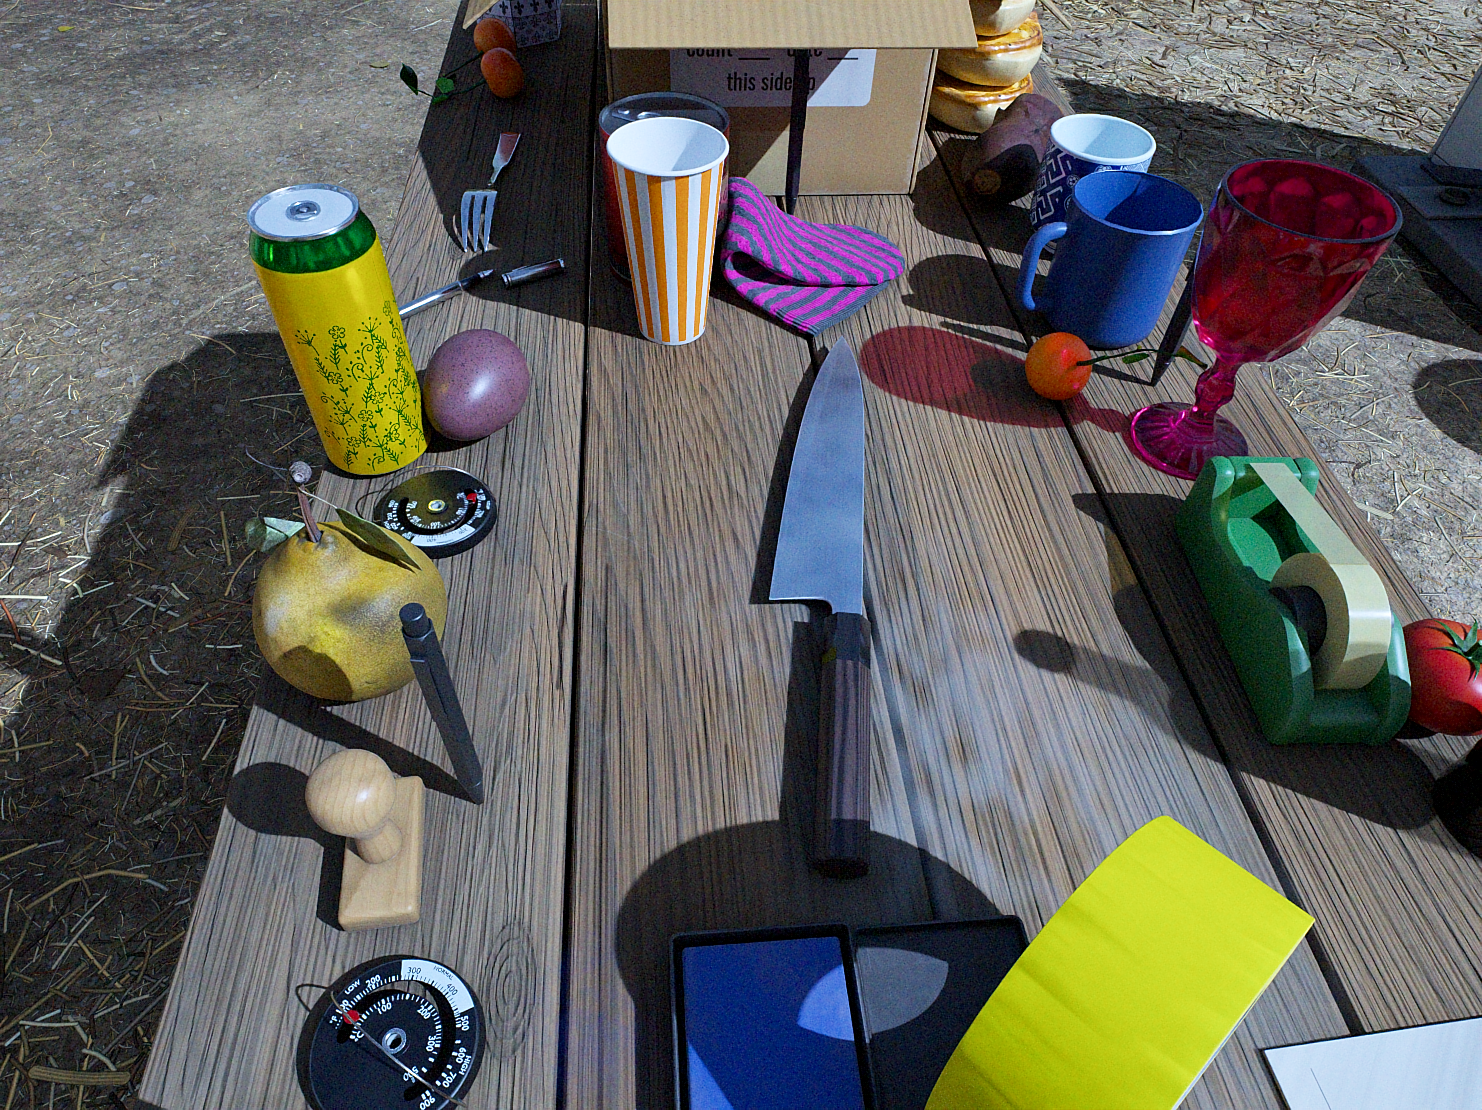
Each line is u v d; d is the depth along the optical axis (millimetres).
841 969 373
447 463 575
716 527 547
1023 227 780
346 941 388
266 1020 367
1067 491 576
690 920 398
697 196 574
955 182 830
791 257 700
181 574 1517
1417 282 2203
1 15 2979
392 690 444
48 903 1168
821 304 684
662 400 620
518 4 959
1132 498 573
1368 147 2660
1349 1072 364
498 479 568
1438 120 2787
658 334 654
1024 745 458
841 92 742
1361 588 435
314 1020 368
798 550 522
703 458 585
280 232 453
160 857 1211
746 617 504
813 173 789
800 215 783
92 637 1432
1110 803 440
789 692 474
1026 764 452
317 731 452
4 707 1348
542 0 969
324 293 468
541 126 874
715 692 473
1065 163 694
